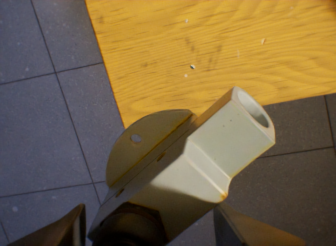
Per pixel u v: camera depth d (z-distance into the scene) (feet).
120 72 1.594
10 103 5.055
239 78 1.533
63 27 4.704
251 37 1.488
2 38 4.847
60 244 0.739
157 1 1.503
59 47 4.774
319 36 1.453
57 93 4.929
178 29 1.518
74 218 0.842
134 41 1.554
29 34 4.785
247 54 1.506
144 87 1.596
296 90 1.515
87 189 5.218
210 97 1.569
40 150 5.167
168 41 1.536
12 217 5.496
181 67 1.554
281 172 4.783
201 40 1.517
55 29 4.724
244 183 4.886
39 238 0.747
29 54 4.851
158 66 1.566
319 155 4.664
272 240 0.705
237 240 0.733
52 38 4.757
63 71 4.852
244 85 1.538
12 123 5.124
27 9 4.709
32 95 4.984
